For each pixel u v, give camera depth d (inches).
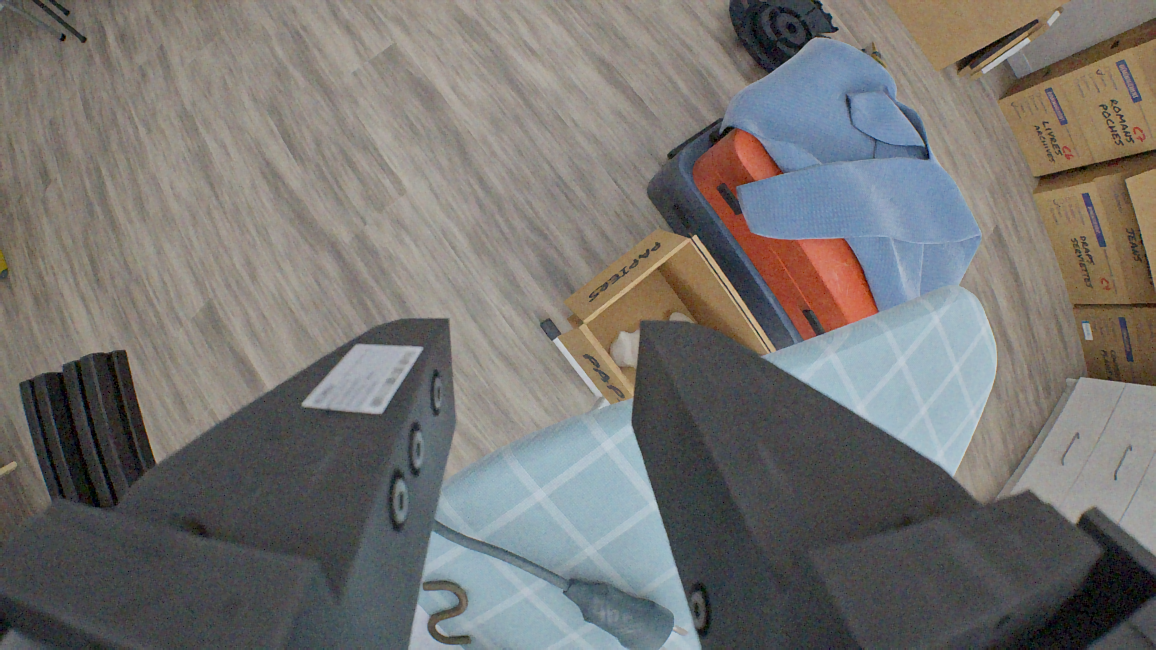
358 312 42.69
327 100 42.03
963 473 50.29
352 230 42.55
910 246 28.02
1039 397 52.28
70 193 38.02
